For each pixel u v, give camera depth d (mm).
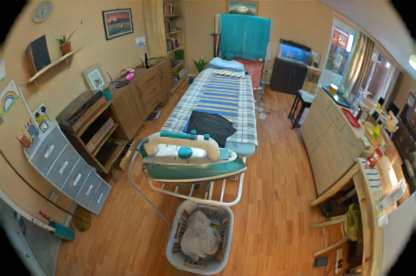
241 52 1275
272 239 890
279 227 959
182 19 2216
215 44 2477
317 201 966
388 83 1407
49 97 636
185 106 618
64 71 730
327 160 1033
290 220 989
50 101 657
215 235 840
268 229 961
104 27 983
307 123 1543
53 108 708
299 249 769
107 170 1128
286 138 1730
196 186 1238
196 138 310
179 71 2825
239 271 717
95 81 1138
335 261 538
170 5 1659
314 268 580
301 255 721
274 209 1089
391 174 334
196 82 798
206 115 537
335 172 875
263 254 804
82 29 720
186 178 365
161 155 353
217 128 484
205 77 868
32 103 451
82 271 451
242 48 1239
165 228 986
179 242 826
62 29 484
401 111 1170
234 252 844
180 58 2849
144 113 1652
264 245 861
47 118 653
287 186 1244
